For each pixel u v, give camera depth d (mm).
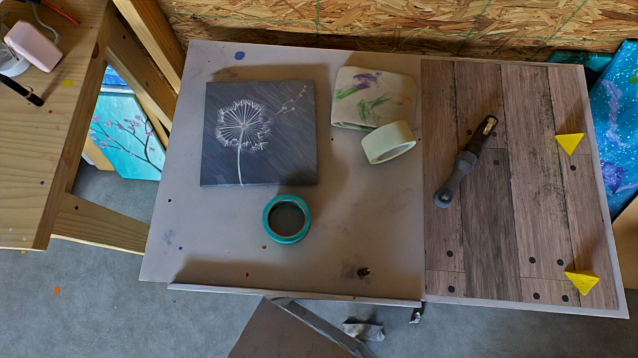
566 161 800
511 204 769
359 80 826
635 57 881
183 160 792
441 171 789
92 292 1444
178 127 815
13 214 630
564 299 712
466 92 850
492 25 853
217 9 865
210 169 767
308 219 719
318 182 780
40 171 654
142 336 1398
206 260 727
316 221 754
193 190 771
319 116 829
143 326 1409
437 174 787
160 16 876
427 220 756
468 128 822
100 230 858
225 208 760
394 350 1394
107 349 1383
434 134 816
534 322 1433
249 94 823
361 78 829
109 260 1482
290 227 750
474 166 794
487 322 1430
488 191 777
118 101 1175
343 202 768
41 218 630
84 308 1426
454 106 838
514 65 874
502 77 863
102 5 767
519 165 796
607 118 1005
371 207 765
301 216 757
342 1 813
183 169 785
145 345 1389
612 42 883
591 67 944
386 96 822
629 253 1337
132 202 1557
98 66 753
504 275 724
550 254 738
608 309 710
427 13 830
